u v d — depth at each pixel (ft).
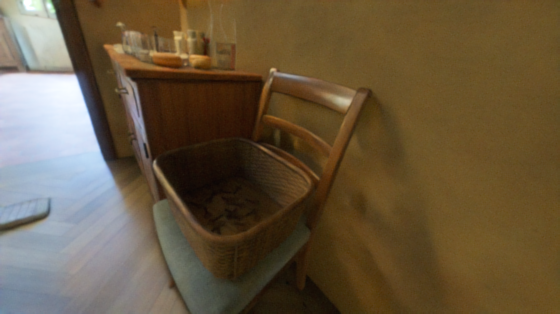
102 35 4.136
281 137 2.859
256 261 1.520
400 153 1.680
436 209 1.563
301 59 2.282
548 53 1.030
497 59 1.165
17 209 3.346
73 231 3.204
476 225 1.396
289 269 3.115
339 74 1.958
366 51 1.718
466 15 1.224
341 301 2.614
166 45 4.956
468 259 1.473
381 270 2.056
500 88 1.180
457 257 1.523
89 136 6.068
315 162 2.451
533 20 1.044
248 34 2.948
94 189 4.098
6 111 6.856
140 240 3.218
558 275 1.159
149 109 2.072
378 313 2.199
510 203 1.247
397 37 1.523
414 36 1.442
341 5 1.801
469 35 1.231
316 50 2.103
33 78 11.120
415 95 1.512
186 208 1.292
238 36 3.159
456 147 1.391
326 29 1.964
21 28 12.067
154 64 2.245
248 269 1.474
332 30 1.918
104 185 4.244
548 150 1.094
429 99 1.451
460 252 1.501
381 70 1.658
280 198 2.195
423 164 1.567
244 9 2.897
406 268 1.848
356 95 1.698
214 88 2.469
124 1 4.155
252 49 2.950
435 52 1.371
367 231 2.087
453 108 1.360
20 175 4.177
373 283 2.167
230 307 1.340
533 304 1.263
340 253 2.449
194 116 2.439
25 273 2.588
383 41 1.602
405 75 1.535
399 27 1.500
